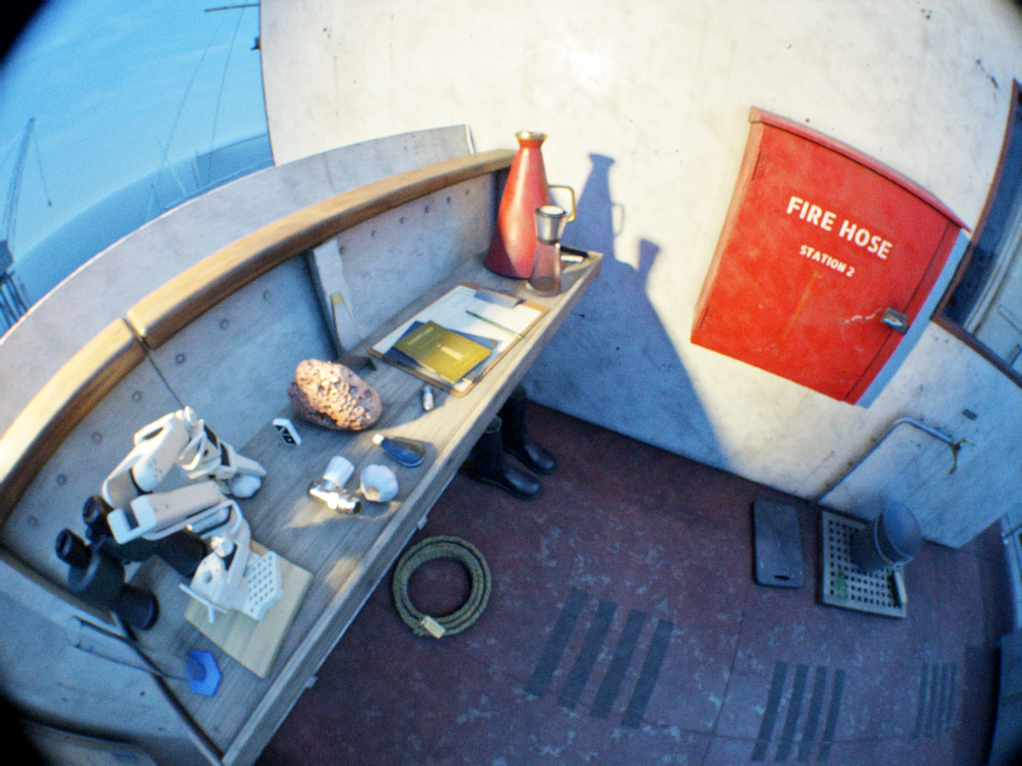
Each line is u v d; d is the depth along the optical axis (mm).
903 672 656
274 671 251
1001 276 834
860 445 1078
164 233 365
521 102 892
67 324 235
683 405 1378
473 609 992
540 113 897
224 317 427
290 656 269
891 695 601
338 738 647
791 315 764
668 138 808
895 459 1016
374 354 633
